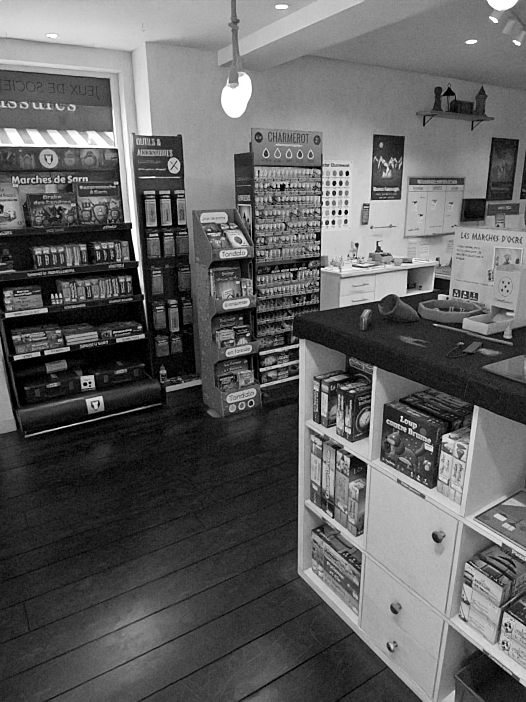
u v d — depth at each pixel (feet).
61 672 5.540
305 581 6.835
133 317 12.652
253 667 5.589
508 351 4.442
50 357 12.010
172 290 12.281
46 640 5.949
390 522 5.110
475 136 17.449
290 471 9.535
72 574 7.006
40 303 10.673
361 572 5.700
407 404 5.026
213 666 5.606
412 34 11.431
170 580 6.886
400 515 4.962
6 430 11.204
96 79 11.886
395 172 15.856
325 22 8.846
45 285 11.529
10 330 10.830
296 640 5.926
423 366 4.272
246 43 10.754
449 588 4.569
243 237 11.394
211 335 11.559
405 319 5.376
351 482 5.723
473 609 4.452
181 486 9.099
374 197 15.651
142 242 11.544
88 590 6.720
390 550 5.189
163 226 11.739
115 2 8.563
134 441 10.762
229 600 6.534
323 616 6.262
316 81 13.483
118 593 6.667
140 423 11.594
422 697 5.153
